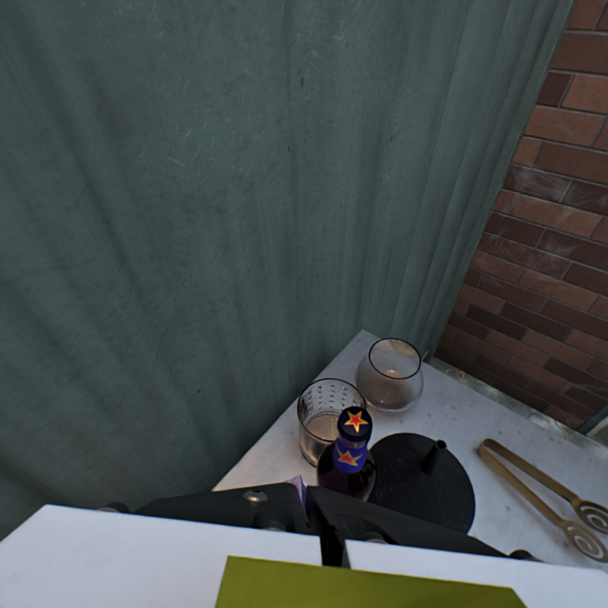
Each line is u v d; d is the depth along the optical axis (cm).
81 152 22.1
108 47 20.8
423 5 42.4
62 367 25.2
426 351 177.5
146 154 25.3
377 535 6.2
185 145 25.0
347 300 62.6
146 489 40.1
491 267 138.3
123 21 19.9
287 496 9.1
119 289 26.0
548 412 159.5
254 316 41.6
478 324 157.2
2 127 17.1
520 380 159.6
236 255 34.4
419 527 7.5
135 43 20.6
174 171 26.0
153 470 39.5
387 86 42.1
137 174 25.5
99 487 33.8
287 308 47.0
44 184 19.5
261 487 10.0
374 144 45.7
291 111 34.6
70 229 21.6
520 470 45.4
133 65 21.4
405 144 53.8
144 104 22.9
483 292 146.7
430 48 46.0
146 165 25.7
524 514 41.8
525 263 129.0
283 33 27.3
